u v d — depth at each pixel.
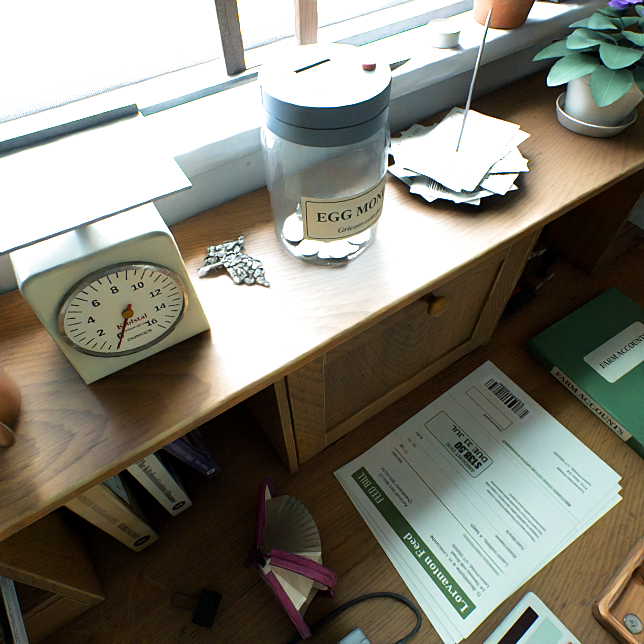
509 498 0.567
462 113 0.551
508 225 0.468
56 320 0.300
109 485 0.441
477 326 0.623
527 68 0.655
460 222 0.472
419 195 0.498
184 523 0.557
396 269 0.434
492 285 0.560
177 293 0.338
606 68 0.500
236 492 0.578
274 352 0.380
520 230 0.465
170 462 0.573
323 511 0.563
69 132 0.308
